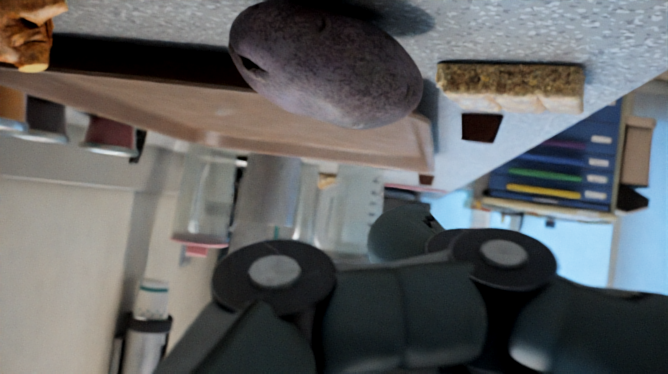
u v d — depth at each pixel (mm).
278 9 207
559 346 67
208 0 241
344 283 67
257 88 221
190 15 265
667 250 3318
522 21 215
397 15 227
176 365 57
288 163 824
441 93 355
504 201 2815
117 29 308
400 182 1385
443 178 1061
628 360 63
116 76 331
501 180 2836
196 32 293
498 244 74
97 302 1115
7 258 833
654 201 3342
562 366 67
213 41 306
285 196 822
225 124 648
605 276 3343
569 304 67
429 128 356
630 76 264
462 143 563
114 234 1148
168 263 1432
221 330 60
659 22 194
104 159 1044
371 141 617
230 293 65
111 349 1193
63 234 973
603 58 244
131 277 1245
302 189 1109
